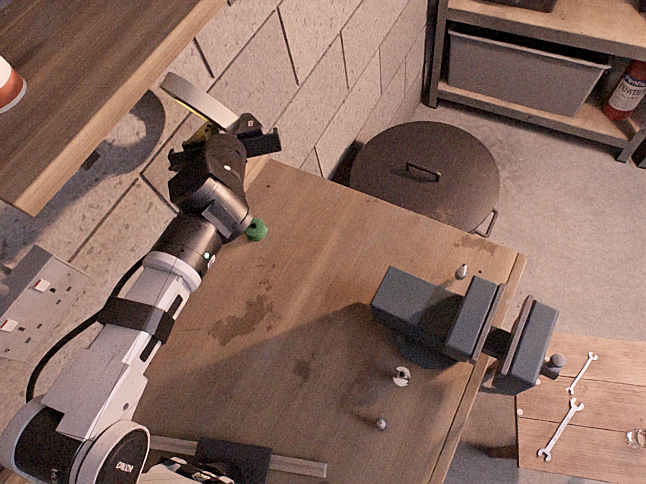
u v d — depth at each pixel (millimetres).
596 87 1884
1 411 648
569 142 1927
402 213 887
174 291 392
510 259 810
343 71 1246
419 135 1405
